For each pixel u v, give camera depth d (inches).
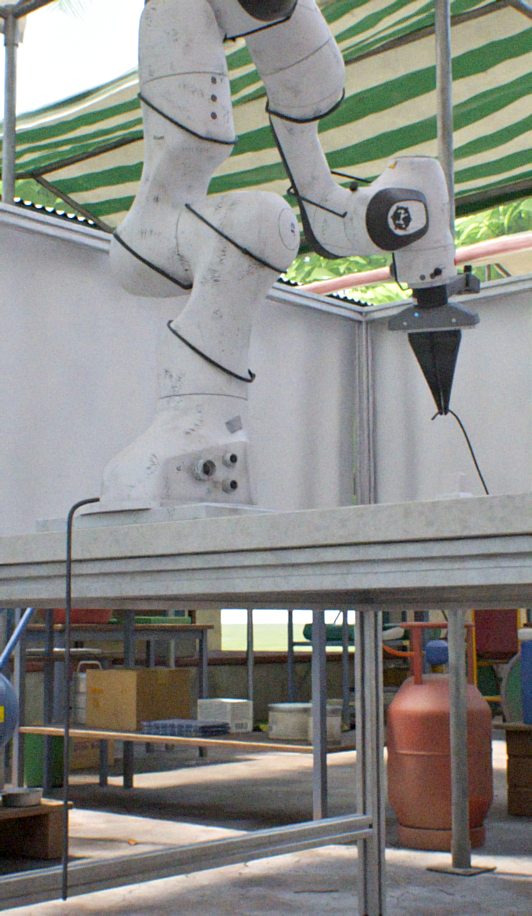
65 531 59.45
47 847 137.65
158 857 89.05
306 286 309.59
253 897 118.05
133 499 57.82
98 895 119.38
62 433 89.34
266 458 105.51
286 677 354.57
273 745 153.19
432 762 142.36
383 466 112.59
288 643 320.39
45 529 61.16
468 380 107.86
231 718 172.03
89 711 184.37
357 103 205.13
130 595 56.79
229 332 61.33
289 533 50.52
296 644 318.84
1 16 168.29
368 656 108.52
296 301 106.46
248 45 68.56
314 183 74.82
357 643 109.39
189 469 58.67
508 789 169.40
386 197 72.09
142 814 171.28
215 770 223.94
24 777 201.62
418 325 77.54
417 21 179.09
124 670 179.12
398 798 144.45
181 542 54.41
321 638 150.16
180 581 54.82
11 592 62.33
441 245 75.03
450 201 138.24
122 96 181.12
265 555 51.77
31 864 135.31
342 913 111.21
